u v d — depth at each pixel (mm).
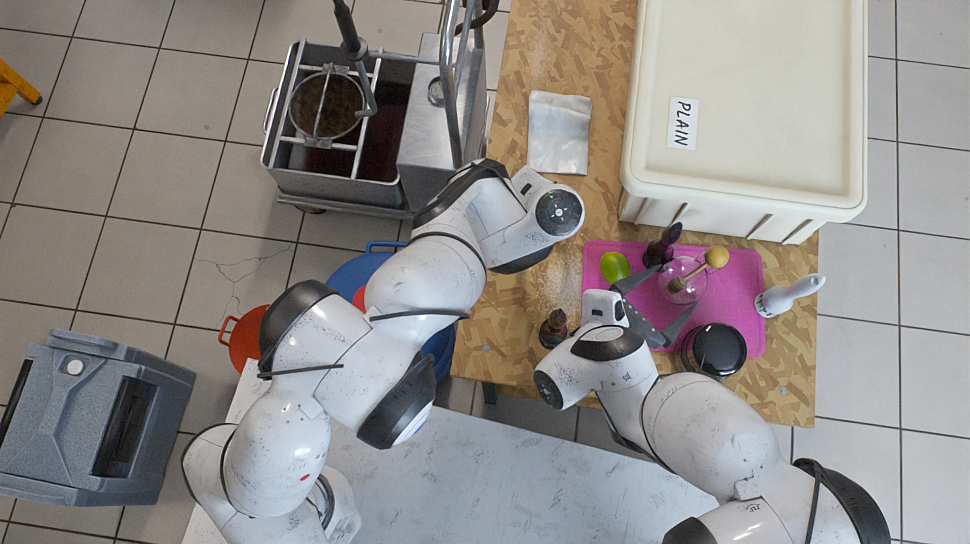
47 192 2249
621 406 1035
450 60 1346
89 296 2154
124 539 1963
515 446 1358
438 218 939
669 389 811
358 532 1316
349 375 776
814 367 1362
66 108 2331
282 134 1924
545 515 1323
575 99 1493
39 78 2363
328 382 779
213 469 938
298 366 786
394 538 1313
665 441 774
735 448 705
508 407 2058
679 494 1333
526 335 1381
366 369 779
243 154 2283
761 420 728
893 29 2405
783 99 1277
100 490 1625
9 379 2085
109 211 2231
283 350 790
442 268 840
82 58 2383
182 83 2356
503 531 1316
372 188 1936
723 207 1246
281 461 776
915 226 2208
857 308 2136
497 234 1091
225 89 2349
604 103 1521
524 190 1198
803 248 1429
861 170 1226
